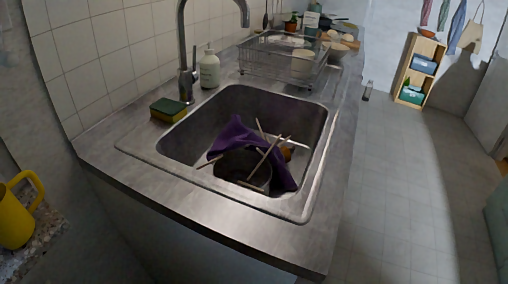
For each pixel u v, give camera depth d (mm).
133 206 515
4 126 339
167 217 458
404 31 2551
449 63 2474
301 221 416
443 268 1148
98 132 561
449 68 2507
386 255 1255
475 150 2146
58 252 523
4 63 240
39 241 334
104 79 538
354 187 1691
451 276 1098
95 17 449
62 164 496
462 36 2185
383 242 1327
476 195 1616
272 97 827
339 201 458
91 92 514
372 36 2779
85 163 516
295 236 396
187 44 797
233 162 724
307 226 412
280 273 396
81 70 468
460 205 1538
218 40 972
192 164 758
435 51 2478
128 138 579
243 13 490
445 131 2409
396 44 2691
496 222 1221
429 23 2343
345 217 1481
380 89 3118
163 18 648
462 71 2433
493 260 1127
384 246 1304
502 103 1899
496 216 1243
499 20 1841
